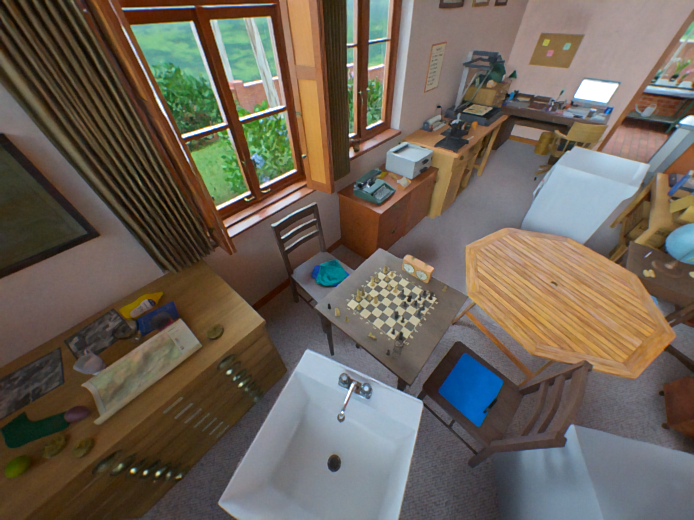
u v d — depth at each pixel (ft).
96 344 4.115
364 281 5.608
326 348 6.965
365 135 8.658
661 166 11.331
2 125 2.923
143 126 3.605
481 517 4.659
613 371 4.187
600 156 8.594
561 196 8.621
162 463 4.230
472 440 5.469
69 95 2.977
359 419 4.105
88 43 2.915
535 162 14.475
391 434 3.888
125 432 3.266
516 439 3.640
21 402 3.530
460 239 9.997
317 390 4.063
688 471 2.970
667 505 2.777
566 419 3.098
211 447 5.441
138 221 4.174
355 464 3.898
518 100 14.535
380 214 7.406
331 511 3.545
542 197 9.052
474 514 4.688
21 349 3.986
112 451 3.341
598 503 2.797
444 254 9.430
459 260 9.203
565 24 12.671
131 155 3.643
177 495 4.936
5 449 3.162
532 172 13.667
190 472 5.174
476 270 5.777
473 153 10.969
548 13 12.838
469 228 10.461
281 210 6.681
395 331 4.754
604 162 8.286
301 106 5.742
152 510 4.796
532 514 3.793
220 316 4.448
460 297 5.267
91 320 4.435
